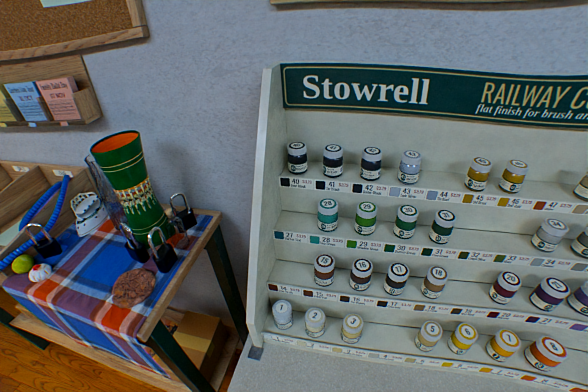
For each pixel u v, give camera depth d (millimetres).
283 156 521
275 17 434
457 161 468
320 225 480
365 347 442
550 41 347
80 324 504
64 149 773
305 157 494
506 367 382
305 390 419
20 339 1297
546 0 325
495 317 397
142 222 583
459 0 337
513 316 385
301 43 451
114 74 573
